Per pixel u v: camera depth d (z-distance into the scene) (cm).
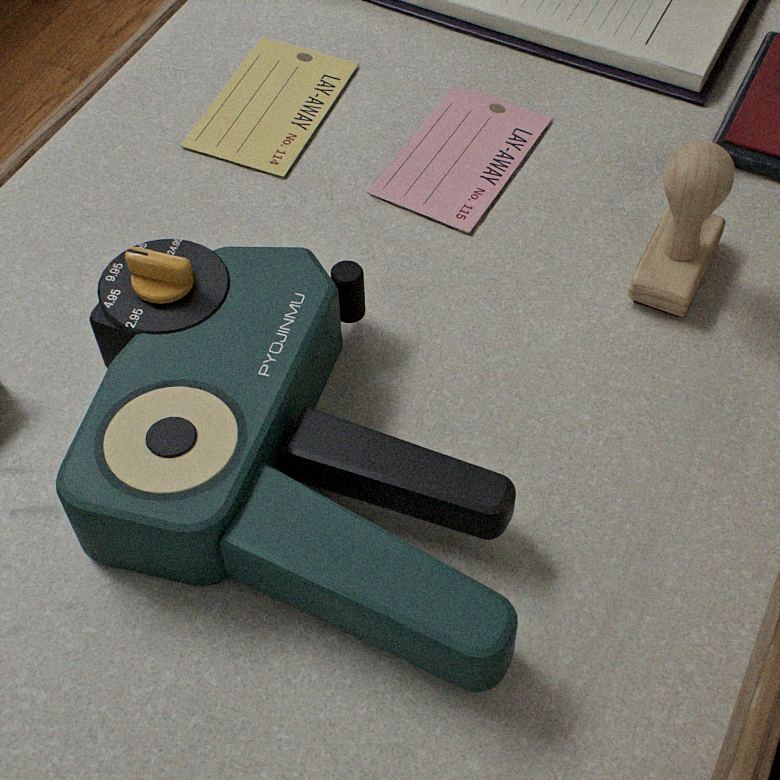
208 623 46.4
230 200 60.2
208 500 44.5
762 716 38.5
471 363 54.5
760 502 50.5
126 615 46.5
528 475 50.9
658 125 64.6
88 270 57.1
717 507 50.3
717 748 44.1
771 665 39.5
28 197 59.8
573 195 61.3
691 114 65.2
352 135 63.4
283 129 63.2
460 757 43.5
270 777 42.9
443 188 61.0
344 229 59.3
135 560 46.4
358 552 44.1
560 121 64.6
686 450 52.0
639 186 61.8
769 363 55.0
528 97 65.7
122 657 45.5
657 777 43.3
